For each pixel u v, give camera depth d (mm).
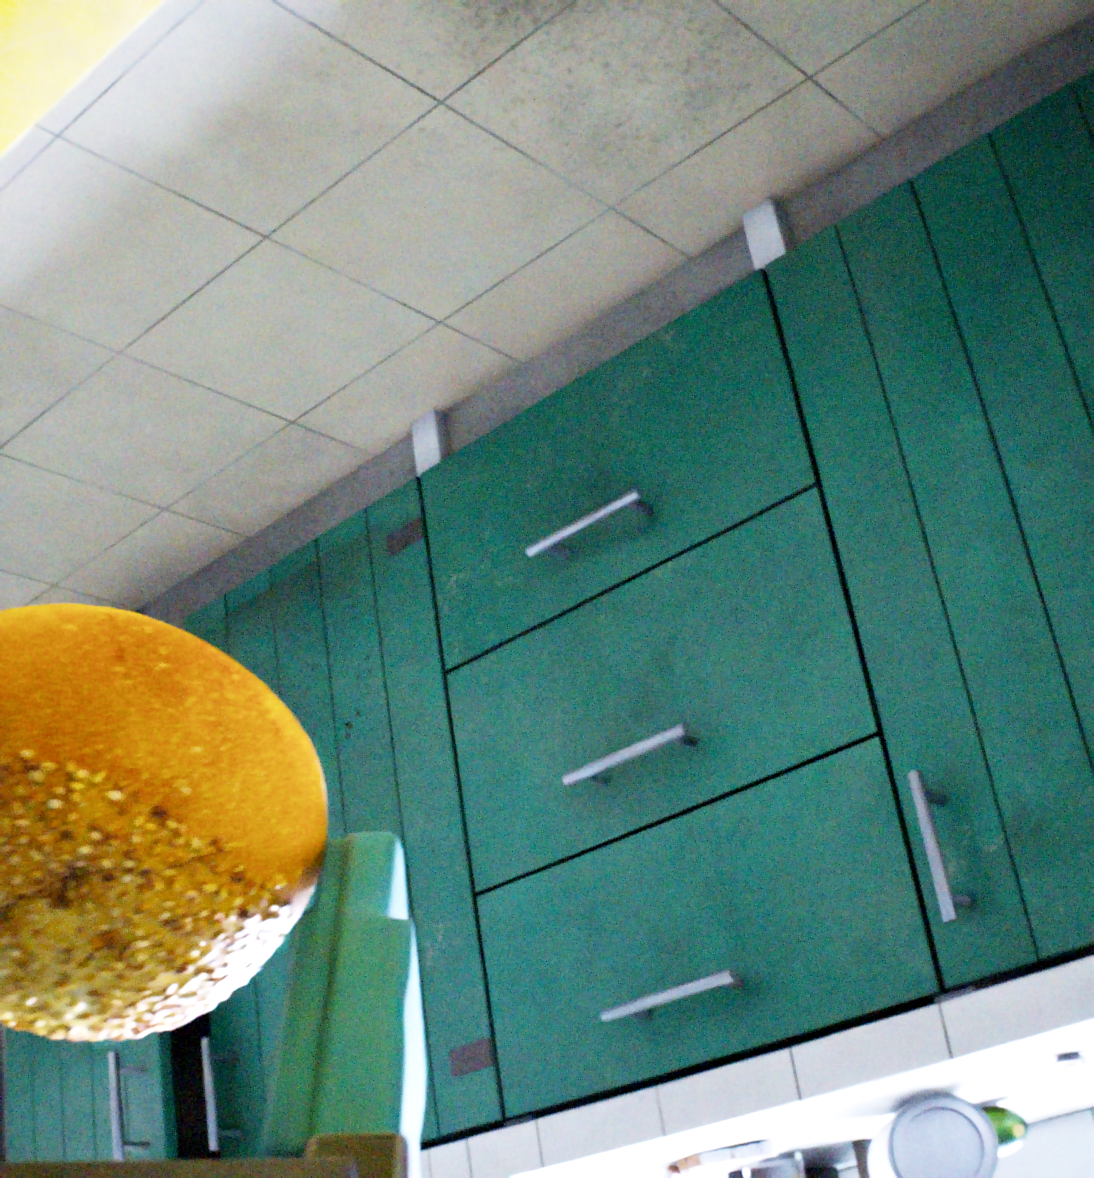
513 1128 1638
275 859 243
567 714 1738
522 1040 1671
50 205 1606
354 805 1922
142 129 1532
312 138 1577
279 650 2084
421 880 1821
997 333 1501
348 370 1934
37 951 238
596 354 1895
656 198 1731
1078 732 1358
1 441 1960
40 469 2027
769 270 1701
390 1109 203
